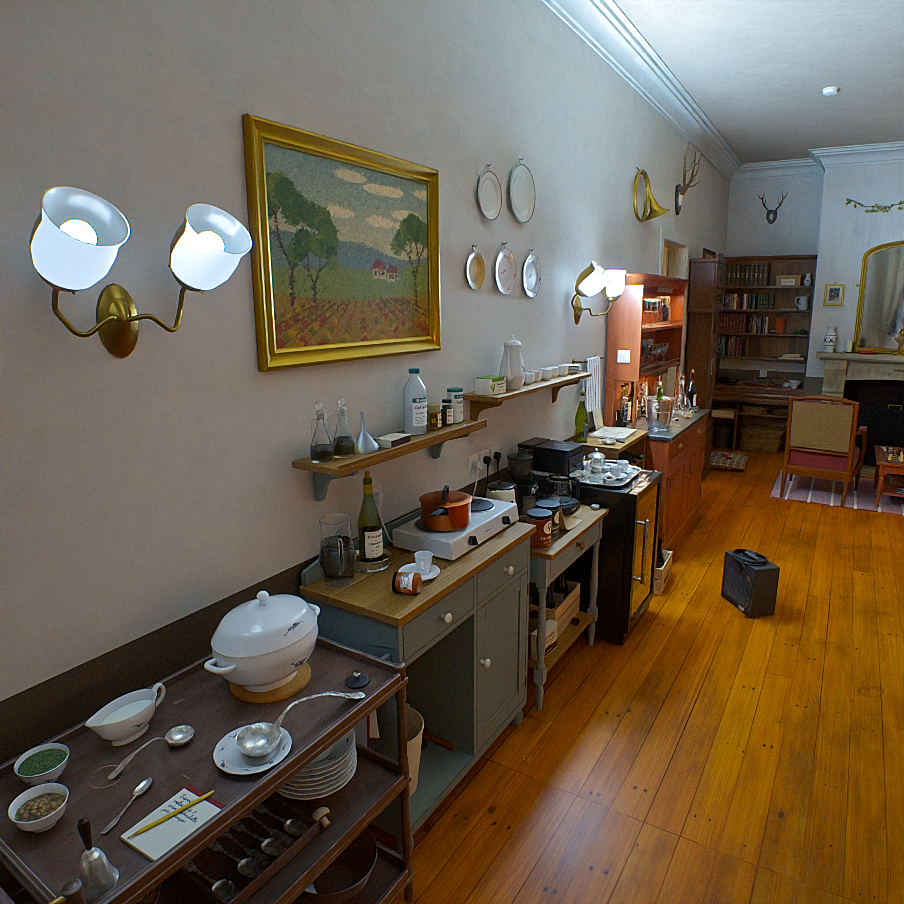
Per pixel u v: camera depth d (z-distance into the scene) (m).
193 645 1.675
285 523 1.917
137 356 1.451
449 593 2.009
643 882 1.890
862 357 6.428
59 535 1.342
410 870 1.683
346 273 2.005
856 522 5.044
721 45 3.805
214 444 1.664
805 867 1.912
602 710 2.748
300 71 1.753
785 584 3.949
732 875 1.900
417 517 2.368
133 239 1.407
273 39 1.659
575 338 3.728
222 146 1.572
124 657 1.504
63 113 1.241
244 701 1.461
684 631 3.407
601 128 3.725
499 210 2.760
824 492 5.846
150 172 1.420
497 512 2.414
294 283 1.825
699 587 3.937
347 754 1.553
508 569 2.303
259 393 1.774
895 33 3.512
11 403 1.230
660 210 4.525
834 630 3.368
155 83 1.399
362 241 2.050
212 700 1.463
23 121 1.180
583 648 3.259
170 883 1.298
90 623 1.422
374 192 2.071
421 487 2.524
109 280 1.372
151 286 1.459
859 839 2.006
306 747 1.269
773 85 4.499
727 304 7.453
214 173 1.563
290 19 1.698
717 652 3.189
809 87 4.513
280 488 1.883
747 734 2.560
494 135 2.690
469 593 2.120
